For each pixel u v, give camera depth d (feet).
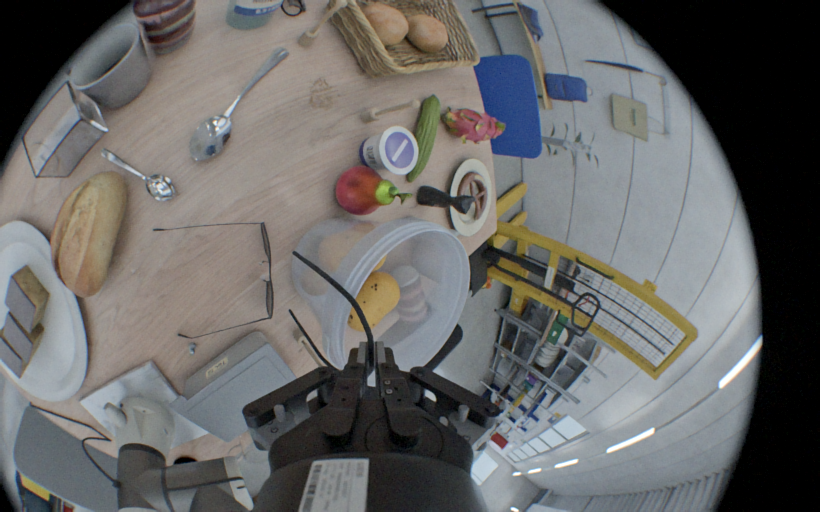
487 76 1.256
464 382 12.612
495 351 13.904
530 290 5.185
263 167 0.749
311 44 0.468
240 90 0.488
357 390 0.343
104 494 0.692
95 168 0.277
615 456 7.658
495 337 12.218
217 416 0.953
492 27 1.877
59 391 0.376
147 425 0.726
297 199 0.913
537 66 1.976
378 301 1.039
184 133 0.473
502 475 29.619
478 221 1.682
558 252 3.700
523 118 1.418
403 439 0.244
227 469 0.749
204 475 0.675
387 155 0.807
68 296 0.367
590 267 2.925
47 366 0.315
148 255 0.625
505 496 26.955
